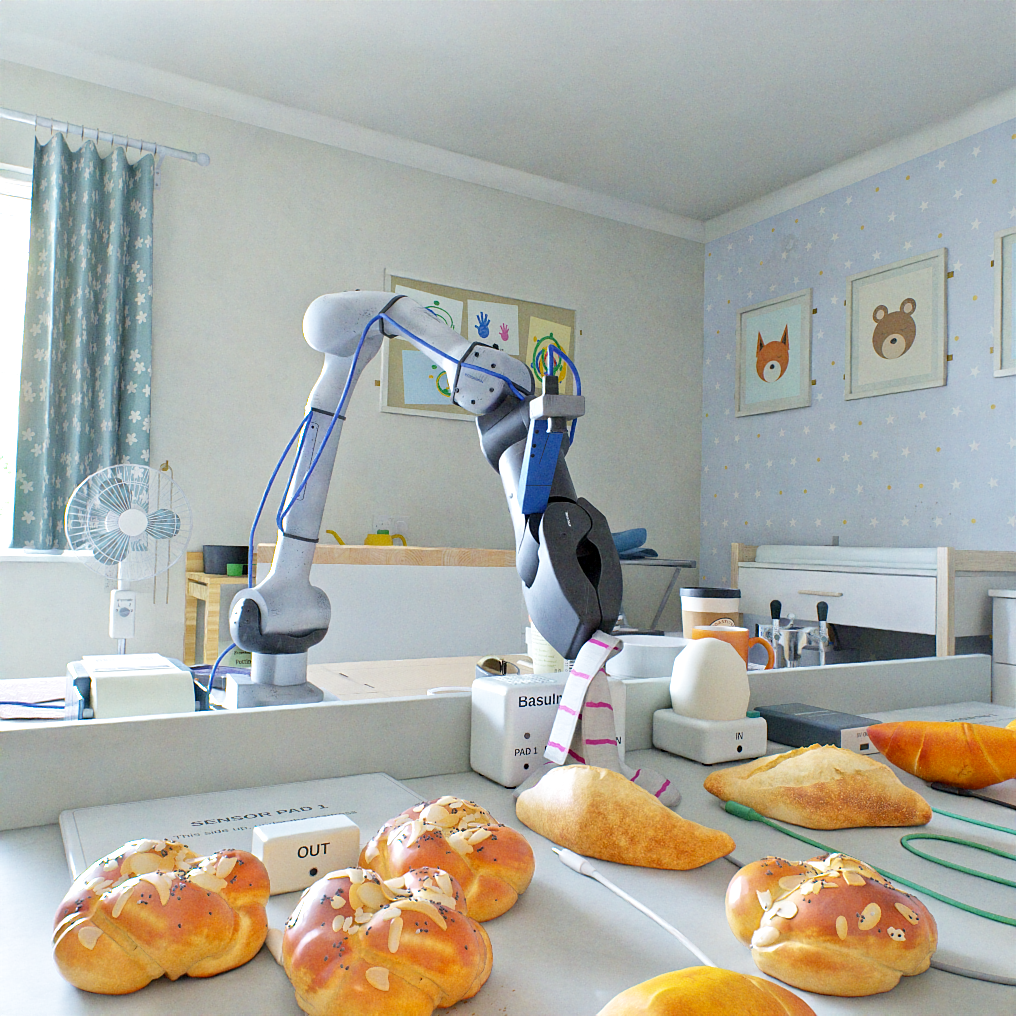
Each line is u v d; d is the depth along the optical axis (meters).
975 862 0.591
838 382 3.503
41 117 2.672
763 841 0.622
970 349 3.027
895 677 1.100
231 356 3.061
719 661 0.851
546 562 0.726
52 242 2.652
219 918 0.412
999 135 2.967
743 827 0.653
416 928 0.377
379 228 3.354
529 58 2.768
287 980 0.411
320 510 1.027
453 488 3.497
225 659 2.828
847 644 3.416
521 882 0.498
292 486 1.018
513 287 3.657
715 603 1.305
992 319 2.963
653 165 3.523
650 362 4.028
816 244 3.626
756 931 0.438
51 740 0.620
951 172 3.115
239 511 3.066
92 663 0.885
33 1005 0.383
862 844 0.621
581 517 0.759
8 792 0.606
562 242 3.788
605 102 3.031
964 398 3.039
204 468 3.007
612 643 0.692
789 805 0.661
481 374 0.868
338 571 1.946
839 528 3.471
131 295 2.818
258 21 2.606
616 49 2.705
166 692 0.788
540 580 0.742
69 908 0.412
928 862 0.589
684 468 4.123
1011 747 0.739
